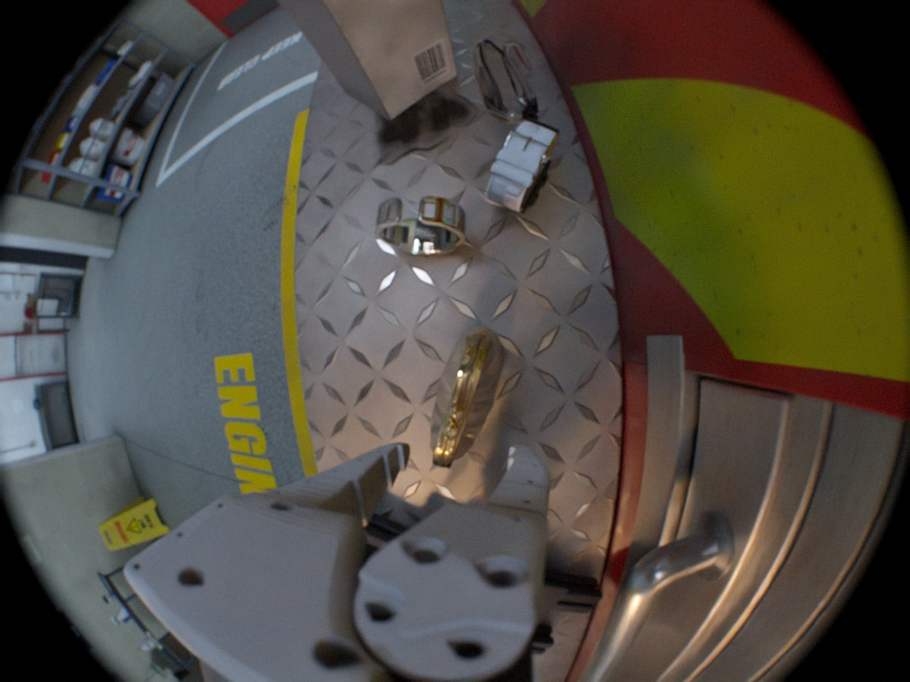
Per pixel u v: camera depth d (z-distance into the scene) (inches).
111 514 33.43
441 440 5.60
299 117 33.14
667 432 5.21
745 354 2.84
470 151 8.22
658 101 3.22
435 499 8.84
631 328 7.12
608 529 7.97
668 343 5.16
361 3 3.38
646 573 3.28
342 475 2.87
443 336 8.59
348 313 9.03
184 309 37.99
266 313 34.51
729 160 2.24
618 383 7.84
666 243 4.73
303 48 33.18
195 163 37.81
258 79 35.04
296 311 9.36
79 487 24.41
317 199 9.10
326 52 5.65
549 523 8.29
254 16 34.71
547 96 7.66
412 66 6.59
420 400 8.77
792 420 2.07
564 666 8.29
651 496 5.62
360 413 9.10
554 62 7.10
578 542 8.14
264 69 34.84
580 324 7.96
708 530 3.33
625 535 6.90
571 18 4.20
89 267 55.10
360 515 2.85
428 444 8.79
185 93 41.40
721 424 3.70
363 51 5.06
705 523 3.49
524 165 5.80
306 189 9.17
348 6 3.30
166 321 39.31
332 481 2.71
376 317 8.88
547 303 8.09
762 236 2.12
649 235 5.35
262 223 34.36
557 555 8.27
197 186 37.40
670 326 5.09
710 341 3.75
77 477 24.93
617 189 6.32
